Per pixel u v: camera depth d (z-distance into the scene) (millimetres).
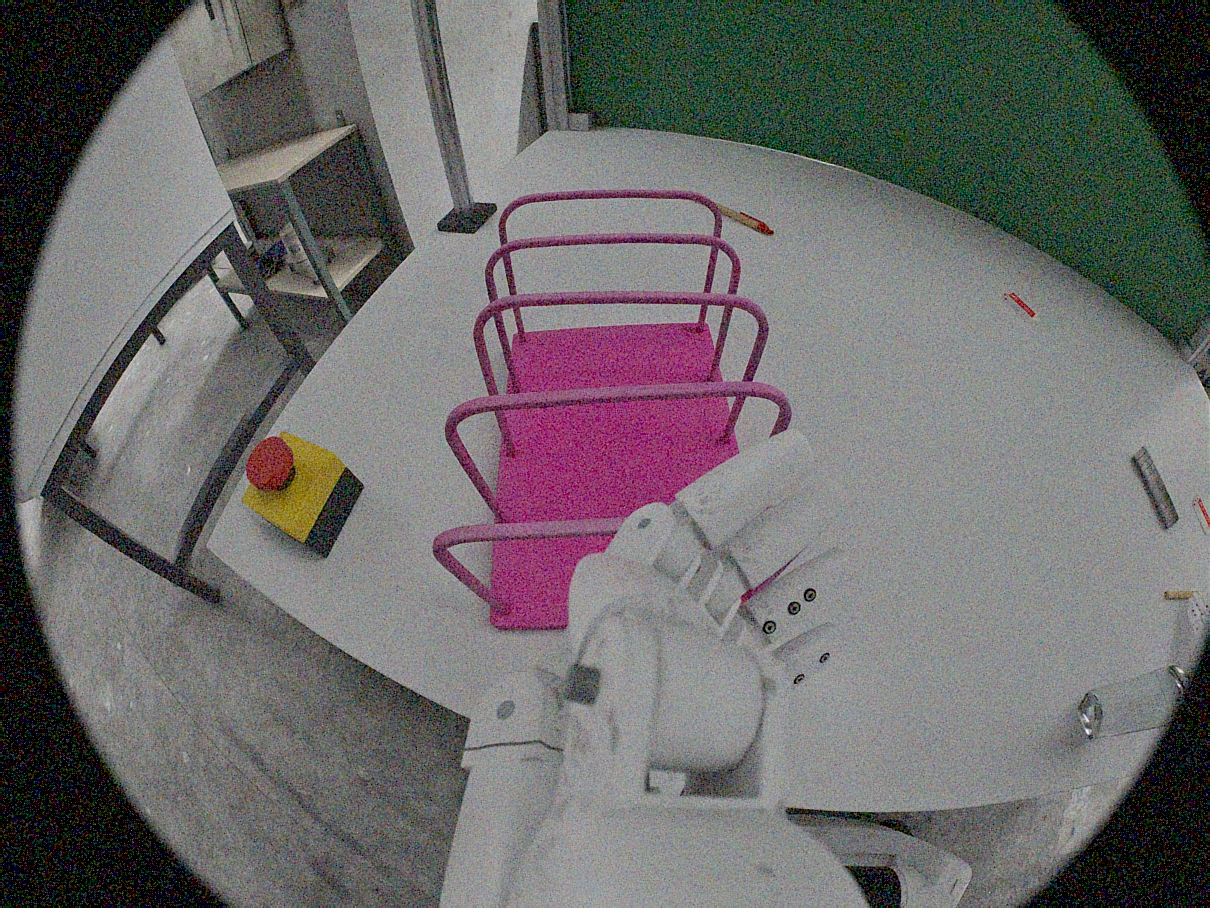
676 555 91
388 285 478
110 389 545
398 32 844
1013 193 534
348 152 1068
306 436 364
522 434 341
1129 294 508
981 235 574
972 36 351
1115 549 276
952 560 294
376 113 951
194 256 699
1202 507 266
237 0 453
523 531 159
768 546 101
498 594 276
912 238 539
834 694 251
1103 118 306
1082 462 335
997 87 399
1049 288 511
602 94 679
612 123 726
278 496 271
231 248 814
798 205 565
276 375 1124
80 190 308
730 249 261
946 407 374
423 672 262
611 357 381
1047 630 250
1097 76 259
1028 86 361
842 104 563
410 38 898
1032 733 205
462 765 58
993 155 501
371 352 418
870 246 516
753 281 465
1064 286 523
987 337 431
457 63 1139
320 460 288
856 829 472
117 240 453
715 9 492
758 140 675
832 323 431
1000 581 280
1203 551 242
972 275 501
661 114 687
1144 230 391
